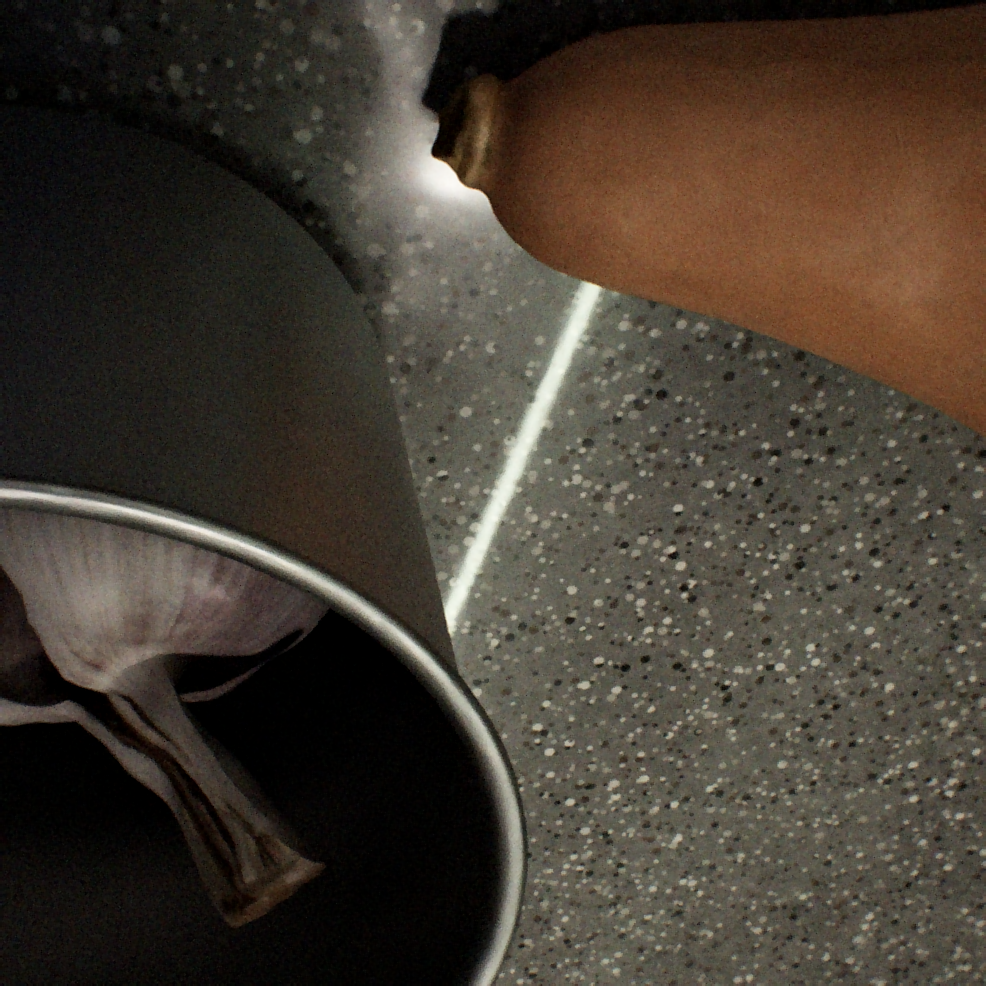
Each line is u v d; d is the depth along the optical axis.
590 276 0.171
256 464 0.117
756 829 0.278
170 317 0.131
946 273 0.154
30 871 0.186
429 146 0.184
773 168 0.155
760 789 0.272
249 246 0.157
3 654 0.172
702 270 0.164
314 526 0.116
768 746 0.265
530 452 0.216
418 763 0.163
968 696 0.266
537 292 0.199
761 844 0.281
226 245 0.152
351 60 0.176
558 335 0.204
